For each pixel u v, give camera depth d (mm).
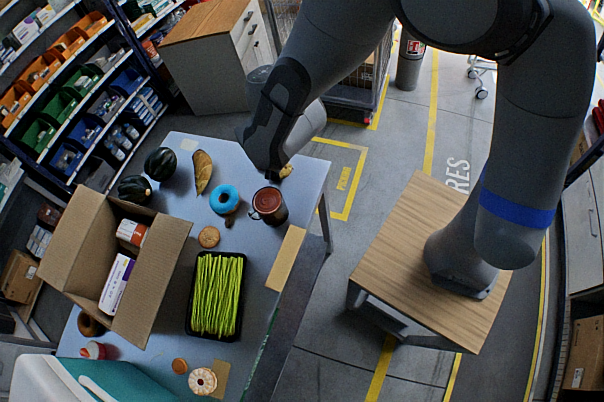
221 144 909
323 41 274
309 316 1411
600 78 2043
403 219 700
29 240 1515
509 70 194
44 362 325
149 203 833
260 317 621
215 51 1704
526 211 261
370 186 1747
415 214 702
